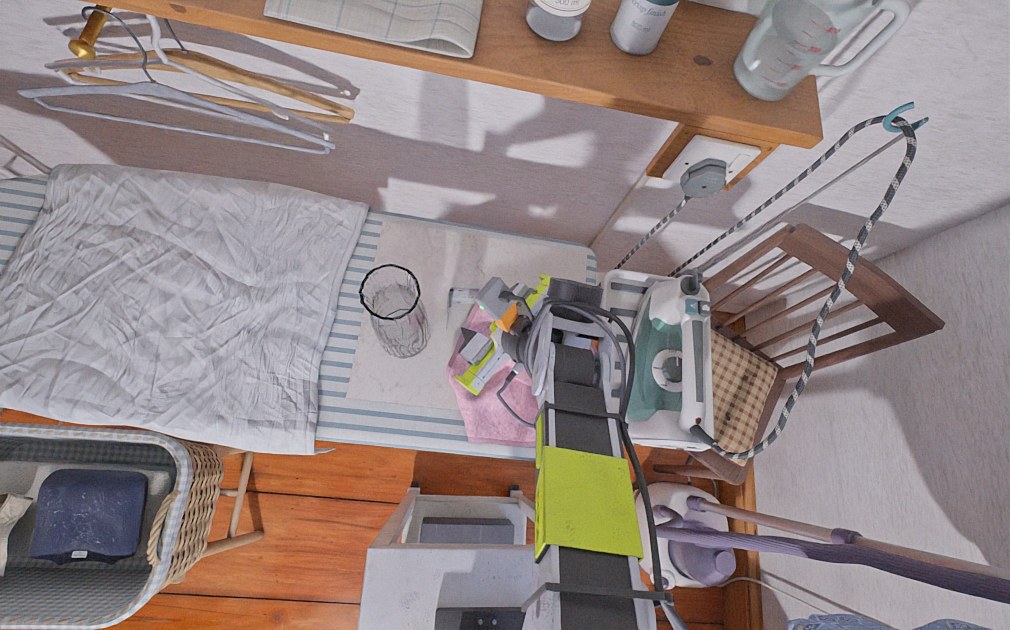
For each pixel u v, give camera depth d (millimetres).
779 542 749
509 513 1231
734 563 1141
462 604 612
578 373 414
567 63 475
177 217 678
